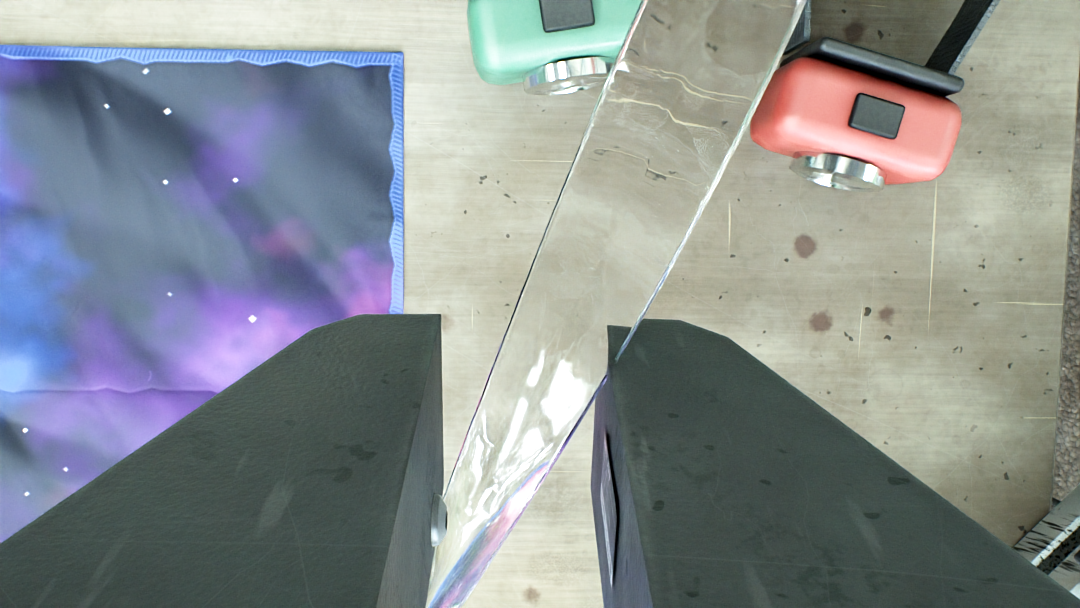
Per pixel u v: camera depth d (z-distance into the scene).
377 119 0.319
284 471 0.081
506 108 0.322
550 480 0.334
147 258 0.320
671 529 0.074
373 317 0.113
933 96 0.290
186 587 0.067
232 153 0.318
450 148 0.322
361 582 0.067
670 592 0.067
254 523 0.074
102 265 0.320
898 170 0.294
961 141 0.330
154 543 0.071
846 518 0.076
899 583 0.069
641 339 0.108
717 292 0.331
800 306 0.333
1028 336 0.338
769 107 0.298
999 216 0.333
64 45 0.313
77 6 0.312
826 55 0.287
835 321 0.334
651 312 0.330
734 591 0.067
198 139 0.317
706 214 0.328
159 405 0.325
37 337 0.321
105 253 0.319
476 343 0.329
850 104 0.287
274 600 0.065
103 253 0.319
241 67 0.316
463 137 0.322
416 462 0.090
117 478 0.080
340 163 0.320
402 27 0.318
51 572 0.068
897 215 0.331
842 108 0.287
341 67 0.317
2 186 0.316
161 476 0.080
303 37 0.317
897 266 0.333
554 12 0.278
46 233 0.318
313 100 0.318
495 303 0.328
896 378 0.337
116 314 0.321
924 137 0.289
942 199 0.332
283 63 0.316
